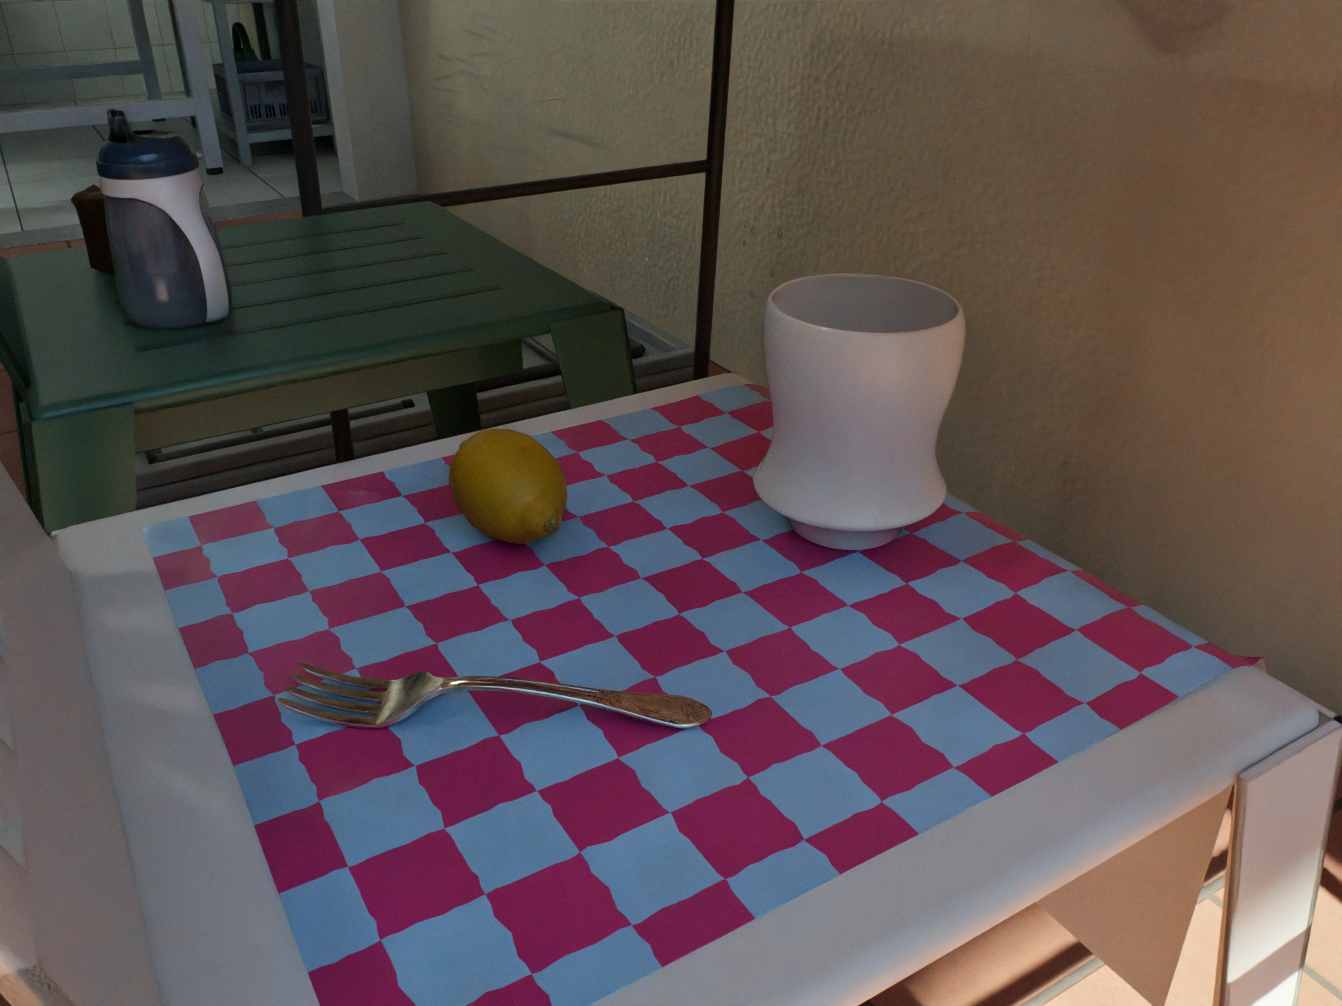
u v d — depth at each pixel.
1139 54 1.059
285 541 0.508
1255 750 0.384
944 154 1.313
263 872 0.333
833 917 0.318
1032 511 1.333
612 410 0.644
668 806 0.356
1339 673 1.038
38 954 0.225
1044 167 1.191
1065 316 1.217
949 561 0.488
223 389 0.701
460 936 0.311
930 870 0.333
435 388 0.851
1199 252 1.057
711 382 0.681
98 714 0.399
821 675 0.418
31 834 0.258
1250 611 1.106
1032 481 1.321
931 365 0.441
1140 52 1.058
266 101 3.392
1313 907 0.444
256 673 0.420
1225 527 1.107
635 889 0.326
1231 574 1.114
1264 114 0.969
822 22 1.441
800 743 0.383
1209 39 0.995
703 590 0.470
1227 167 1.011
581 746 0.382
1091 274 1.173
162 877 0.332
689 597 0.465
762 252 1.689
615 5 1.884
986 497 1.397
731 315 1.810
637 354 1.821
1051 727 0.390
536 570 0.485
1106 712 0.397
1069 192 1.171
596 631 0.444
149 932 0.315
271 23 4.016
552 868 0.333
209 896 0.325
